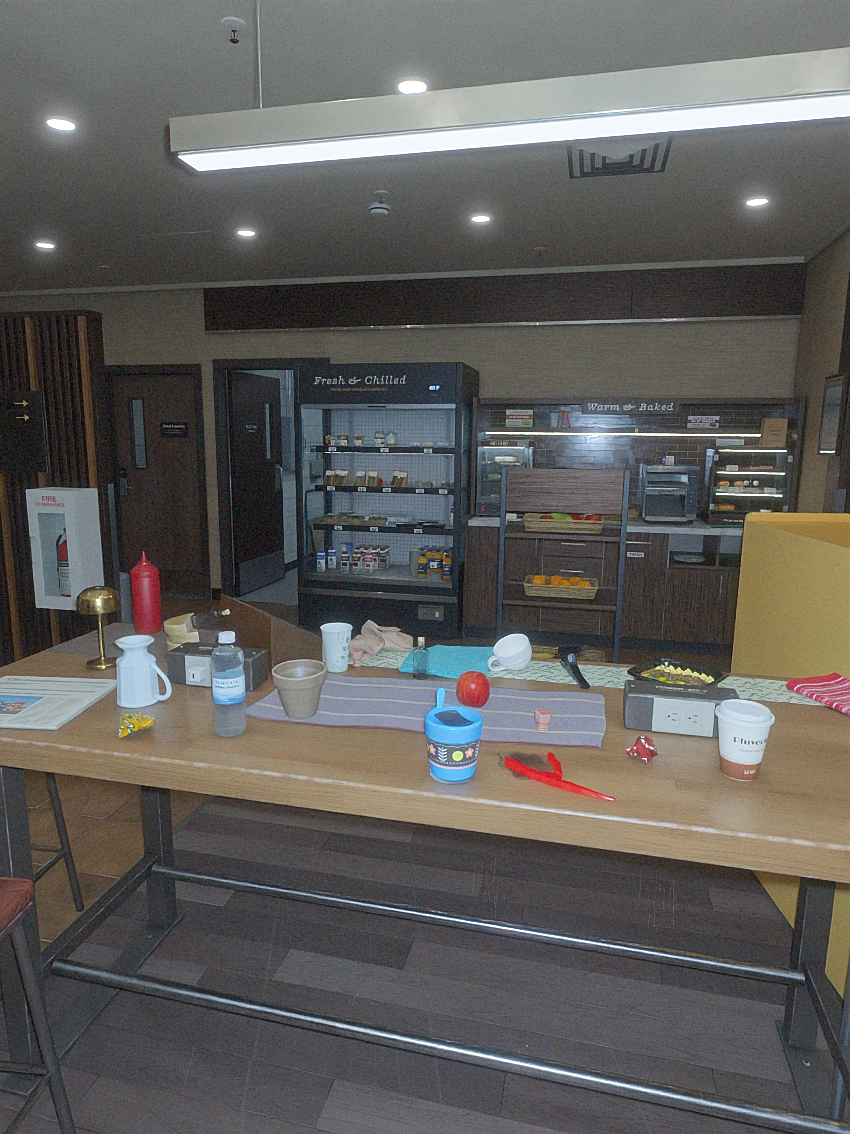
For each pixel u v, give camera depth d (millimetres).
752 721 1200
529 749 1347
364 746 1353
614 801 1158
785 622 2272
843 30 2209
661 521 5190
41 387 3847
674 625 4970
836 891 1957
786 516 2560
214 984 1973
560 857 2584
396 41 2295
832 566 2003
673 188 3625
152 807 2107
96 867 2498
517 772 1253
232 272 5617
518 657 1742
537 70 2469
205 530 6410
